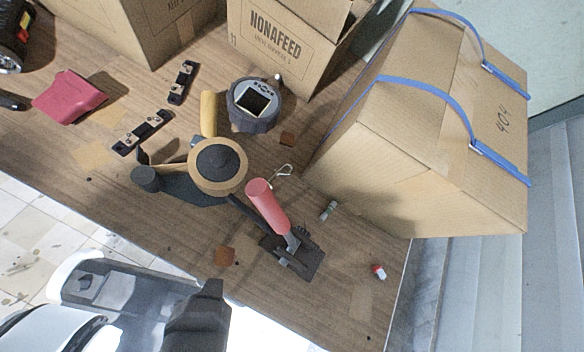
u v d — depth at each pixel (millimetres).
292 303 372
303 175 425
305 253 386
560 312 330
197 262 352
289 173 438
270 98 437
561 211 400
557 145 469
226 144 374
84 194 338
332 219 443
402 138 250
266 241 373
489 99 331
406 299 570
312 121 509
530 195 458
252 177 424
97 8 340
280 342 1034
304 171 435
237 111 401
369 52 615
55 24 410
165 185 372
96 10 345
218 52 496
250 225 394
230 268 362
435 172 248
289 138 465
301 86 487
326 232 431
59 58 392
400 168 271
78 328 424
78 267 757
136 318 786
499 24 446
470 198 256
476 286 465
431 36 343
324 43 379
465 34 375
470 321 437
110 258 954
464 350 418
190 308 175
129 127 389
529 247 411
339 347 371
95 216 333
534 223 423
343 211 456
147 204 358
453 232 335
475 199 256
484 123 307
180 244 353
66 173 340
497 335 381
